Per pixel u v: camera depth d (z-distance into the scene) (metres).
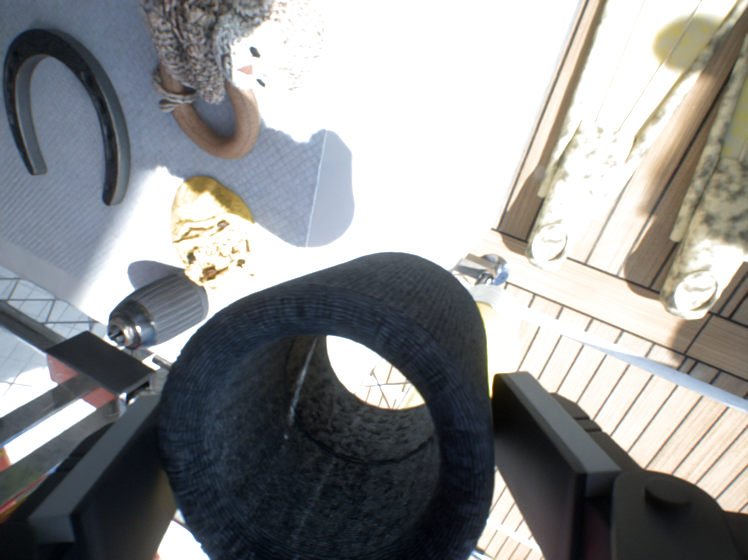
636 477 0.062
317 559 0.084
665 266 0.778
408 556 0.077
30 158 0.361
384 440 0.127
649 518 0.055
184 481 0.083
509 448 0.092
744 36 0.632
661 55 0.669
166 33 0.224
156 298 0.311
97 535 0.063
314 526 0.092
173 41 0.226
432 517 0.076
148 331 0.303
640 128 0.712
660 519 0.054
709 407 1.079
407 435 0.126
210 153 0.285
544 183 0.784
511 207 0.846
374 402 1.849
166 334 0.315
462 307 0.110
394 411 0.146
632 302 0.821
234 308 0.075
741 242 0.670
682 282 0.706
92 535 0.061
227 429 0.090
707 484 1.151
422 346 0.069
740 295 0.749
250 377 0.096
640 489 0.059
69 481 0.066
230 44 0.199
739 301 0.753
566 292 0.863
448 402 0.070
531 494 0.081
